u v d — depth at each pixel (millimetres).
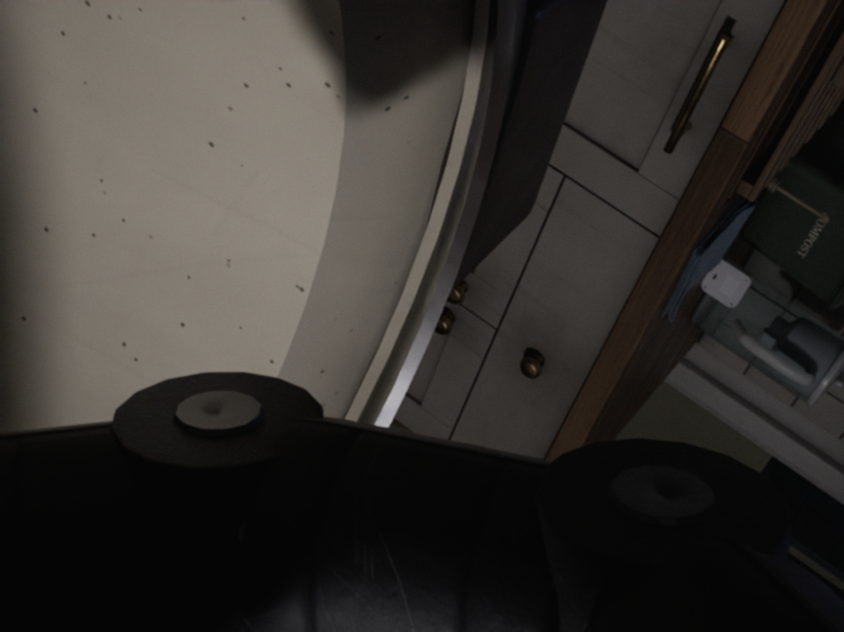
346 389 231
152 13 186
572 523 91
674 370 2652
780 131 1799
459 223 197
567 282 1912
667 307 1882
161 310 222
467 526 95
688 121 1674
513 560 93
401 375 219
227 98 190
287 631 100
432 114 189
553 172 1829
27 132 218
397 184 198
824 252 2032
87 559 98
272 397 108
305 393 109
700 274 1920
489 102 176
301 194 196
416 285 217
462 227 197
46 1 197
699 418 3048
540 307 1964
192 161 204
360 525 96
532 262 1930
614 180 1780
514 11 158
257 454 100
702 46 1613
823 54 1704
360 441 101
